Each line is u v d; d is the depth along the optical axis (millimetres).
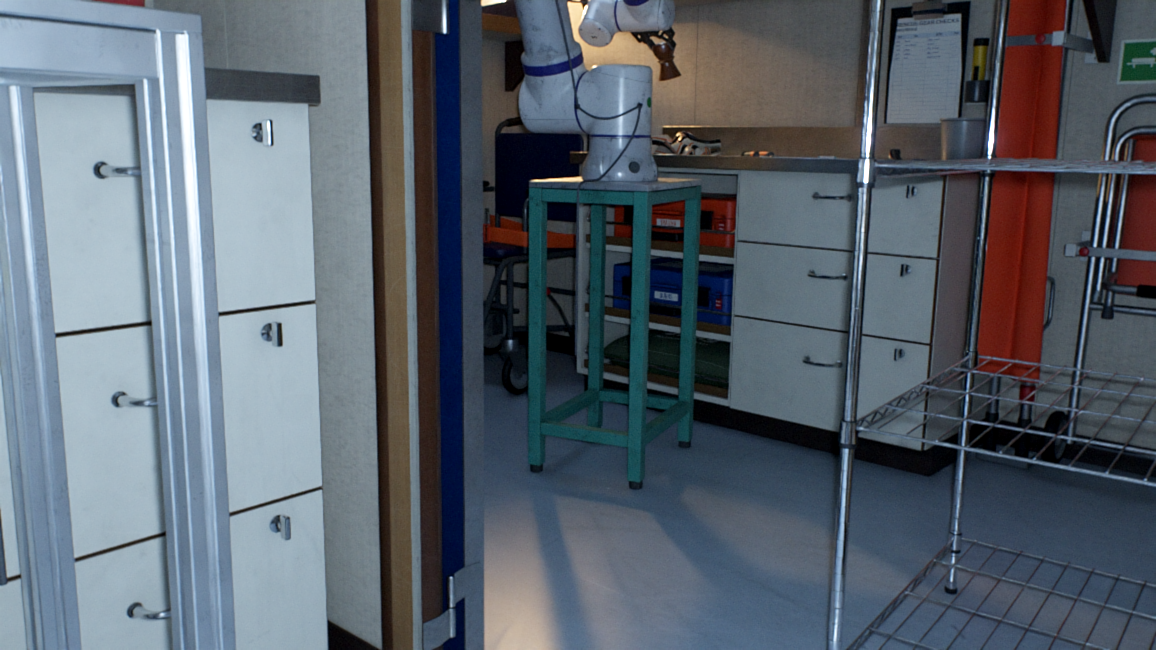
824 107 3083
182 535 871
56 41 727
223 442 879
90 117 1121
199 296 846
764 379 2795
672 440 2848
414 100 1337
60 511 1070
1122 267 2509
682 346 2726
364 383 1465
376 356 1412
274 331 1309
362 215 1414
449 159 1457
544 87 2489
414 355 1381
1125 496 2453
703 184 3402
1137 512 2348
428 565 1472
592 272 2804
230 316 1282
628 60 3569
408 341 1378
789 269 2696
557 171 3517
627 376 3180
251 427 1326
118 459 1198
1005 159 1541
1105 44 2487
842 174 2557
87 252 1138
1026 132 2507
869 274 2543
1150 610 1857
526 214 3238
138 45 776
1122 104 2510
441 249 1499
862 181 1286
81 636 1194
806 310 2678
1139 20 2489
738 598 1874
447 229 1481
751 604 1851
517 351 3275
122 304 1176
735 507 2337
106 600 1211
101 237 1148
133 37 772
